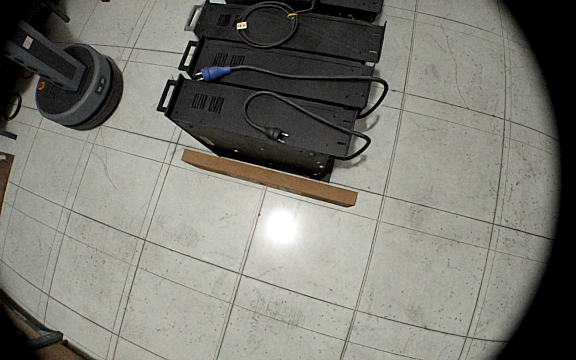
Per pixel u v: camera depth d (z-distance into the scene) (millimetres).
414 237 1039
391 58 1192
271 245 1119
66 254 1260
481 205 1017
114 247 1226
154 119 1319
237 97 738
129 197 1261
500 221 993
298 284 1074
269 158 940
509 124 1053
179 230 1192
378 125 1145
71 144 1377
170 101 740
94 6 1567
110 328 1155
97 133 1360
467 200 1030
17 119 1496
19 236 1331
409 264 1023
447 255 1005
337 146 670
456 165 1063
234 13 795
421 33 1193
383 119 1146
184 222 1195
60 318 1203
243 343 1061
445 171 1066
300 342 1030
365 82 690
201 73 737
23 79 1559
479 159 1051
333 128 681
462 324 943
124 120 1347
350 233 1081
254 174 1011
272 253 1113
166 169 1257
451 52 1154
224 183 1201
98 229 1256
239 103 734
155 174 1261
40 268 1272
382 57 1199
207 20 805
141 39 1435
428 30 1191
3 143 1484
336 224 1095
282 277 1089
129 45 1441
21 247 1316
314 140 682
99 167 1319
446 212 1036
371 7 730
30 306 1243
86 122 1270
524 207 982
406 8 1229
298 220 1122
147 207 1237
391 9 1240
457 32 1167
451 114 1104
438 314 968
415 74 1161
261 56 751
